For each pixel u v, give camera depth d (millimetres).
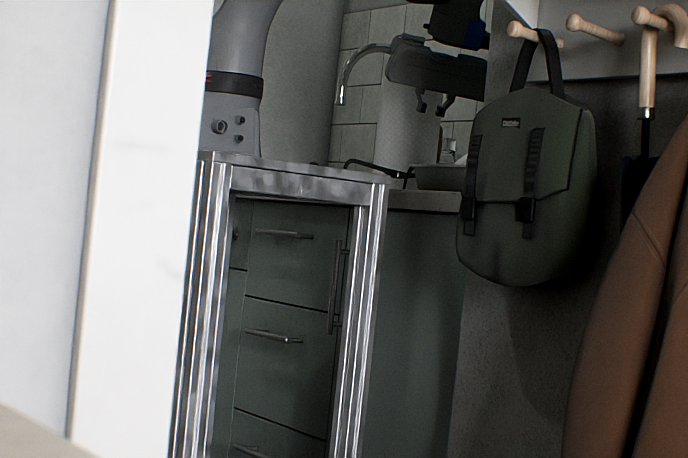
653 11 2114
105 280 1087
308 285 3213
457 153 3953
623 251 1967
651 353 1955
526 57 2402
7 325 1078
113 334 1090
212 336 2602
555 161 2250
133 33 1087
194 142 1109
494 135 2390
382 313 2931
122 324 1093
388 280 2923
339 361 2849
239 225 3547
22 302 1082
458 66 3135
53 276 1090
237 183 2619
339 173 2767
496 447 2474
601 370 1942
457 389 2593
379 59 4363
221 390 3553
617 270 1966
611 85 2295
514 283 2325
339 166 4518
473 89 3152
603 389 1934
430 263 2795
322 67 4571
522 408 2421
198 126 1110
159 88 1097
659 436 1856
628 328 1930
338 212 3125
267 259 3399
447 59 3125
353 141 4455
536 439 2380
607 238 2271
